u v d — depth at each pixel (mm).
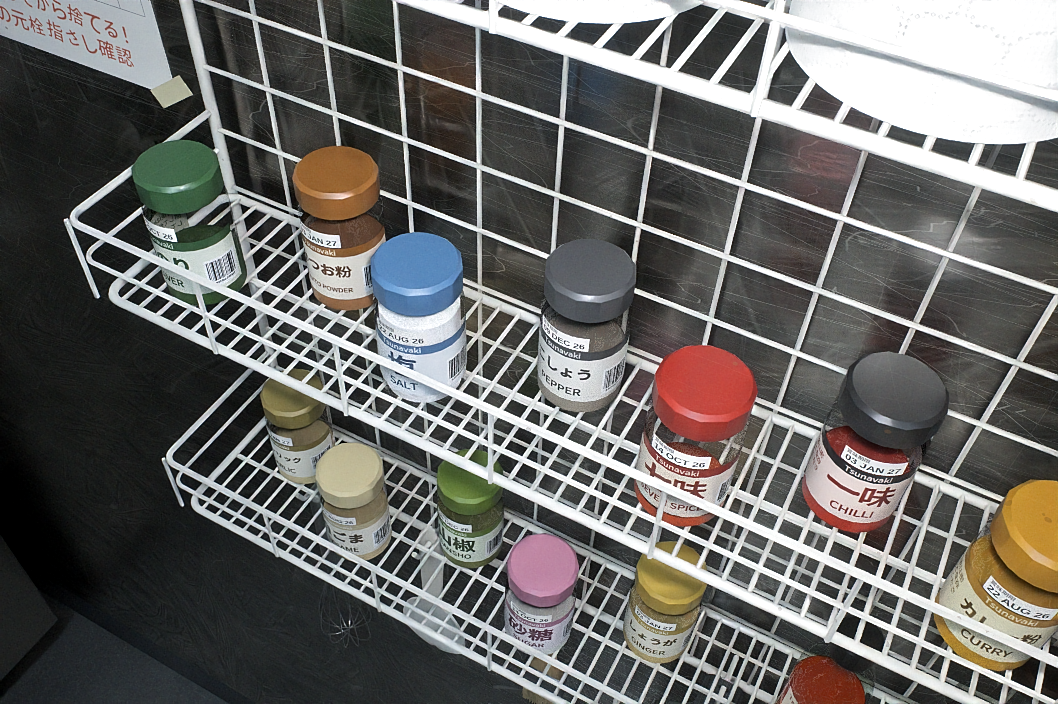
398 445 871
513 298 646
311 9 580
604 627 909
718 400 469
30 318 1079
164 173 568
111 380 1084
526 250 606
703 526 708
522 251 629
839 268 520
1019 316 487
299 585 1222
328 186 565
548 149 563
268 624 1384
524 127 561
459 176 612
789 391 597
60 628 1888
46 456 1368
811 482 531
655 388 481
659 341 623
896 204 479
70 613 1909
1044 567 418
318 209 568
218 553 1289
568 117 541
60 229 910
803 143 482
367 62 586
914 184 468
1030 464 545
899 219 484
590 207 558
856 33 304
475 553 761
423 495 910
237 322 865
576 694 685
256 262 787
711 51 473
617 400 590
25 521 1649
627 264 528
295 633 1353
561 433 740
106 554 1545
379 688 1334
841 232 505
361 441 899
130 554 1483
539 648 721
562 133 537
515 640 677
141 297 921
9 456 1452
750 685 832
